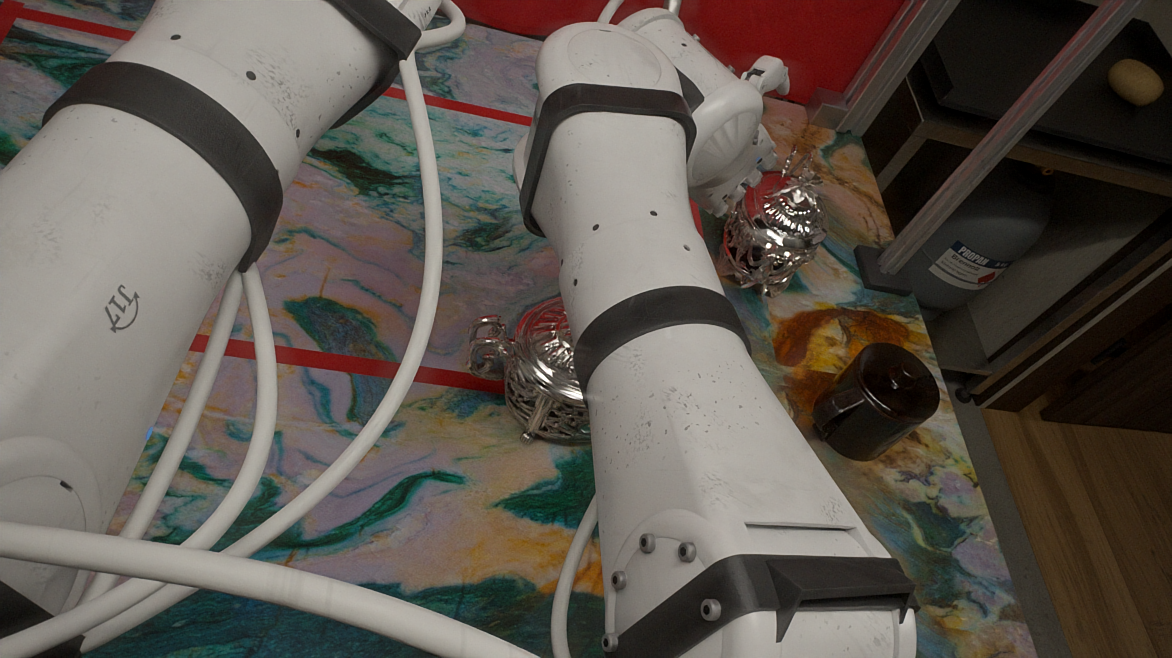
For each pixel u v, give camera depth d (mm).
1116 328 1793
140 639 536
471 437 693
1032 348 1850
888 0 1028
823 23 1048
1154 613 1836
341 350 703
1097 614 1784
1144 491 2052
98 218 271
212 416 635
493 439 699
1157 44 1639
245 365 668
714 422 336
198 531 276
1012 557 1802
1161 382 1963
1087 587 1819
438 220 366
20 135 726
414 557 621
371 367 702
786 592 281
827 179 1062
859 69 1096
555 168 444
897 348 790
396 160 848
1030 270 1947
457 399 710
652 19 520
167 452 313
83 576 269
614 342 375
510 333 767
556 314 656
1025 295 1951
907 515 789
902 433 764
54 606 259
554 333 641
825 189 1048
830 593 285
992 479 1917
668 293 380
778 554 302
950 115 1326
